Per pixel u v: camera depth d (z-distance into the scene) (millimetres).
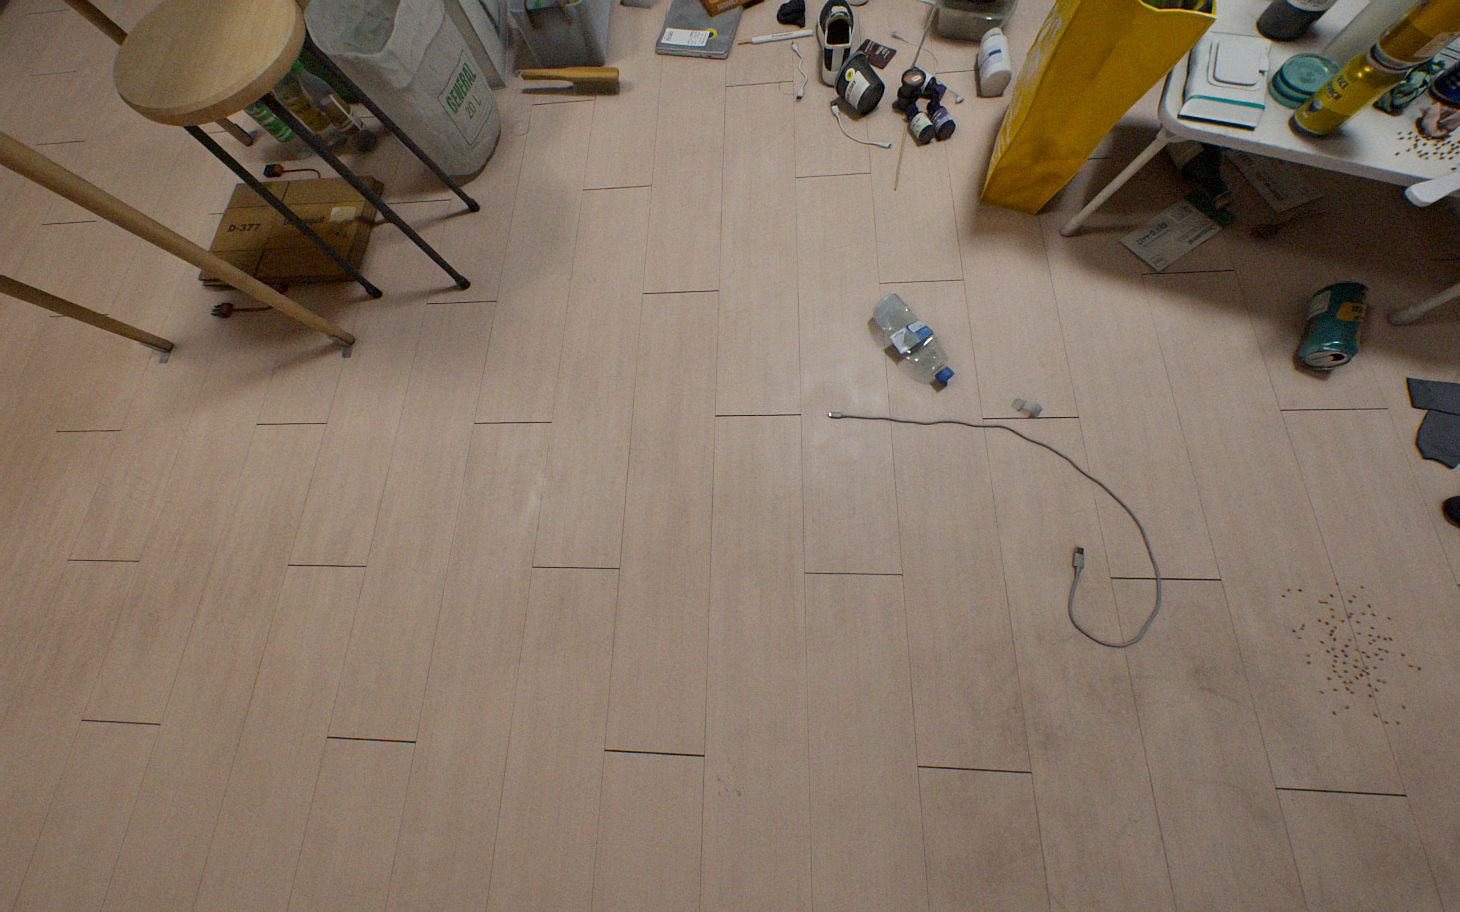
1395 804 653
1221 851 656
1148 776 688
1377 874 634
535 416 947
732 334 956
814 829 708
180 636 887
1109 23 633
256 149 1245
